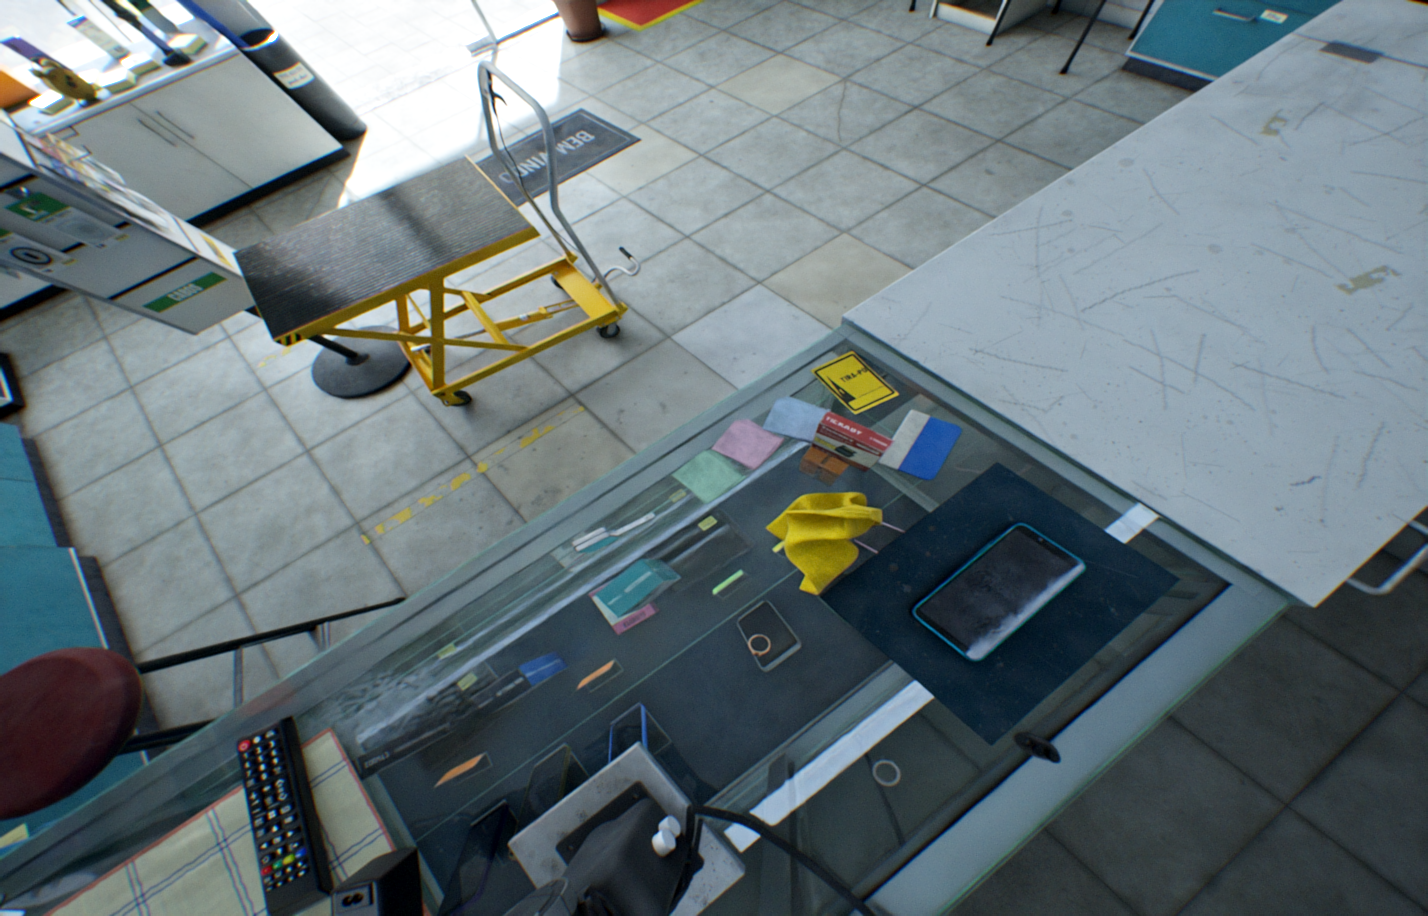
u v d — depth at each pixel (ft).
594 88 7.976
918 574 1.480
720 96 7.514
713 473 1.682
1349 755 3.469
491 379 5.706
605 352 5.690
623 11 8.903
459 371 5.808
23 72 10.594
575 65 8.325
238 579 4.985
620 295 6.033
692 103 7.517
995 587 1.412
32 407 6.328
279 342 3.622
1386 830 3.287
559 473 5.093
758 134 7.037
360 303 3.661
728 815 1.256
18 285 6.801
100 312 6.972
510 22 9.169
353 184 7.594
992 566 1.437
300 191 7.667
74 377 6.476
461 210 3.968
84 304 7.085
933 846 1.236
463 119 8.011
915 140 6.625
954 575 1.440
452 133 7.879
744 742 2.562
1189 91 6.446
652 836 1.168
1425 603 3.797
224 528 5.256
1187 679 1.325
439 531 4.965
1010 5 7.030
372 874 1.221
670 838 1.167
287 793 1.355
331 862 1.338
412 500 5.148
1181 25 5.897
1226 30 5.673
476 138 7.750
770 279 5.881
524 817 2.256
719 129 7.181
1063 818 3.495
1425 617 3.760
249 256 4.015
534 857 1.270
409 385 5.801
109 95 5.974
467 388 5.689
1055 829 3.474
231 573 5.022
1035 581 1.406
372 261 3.822
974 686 1.342
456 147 7.707
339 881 1.318
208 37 6.350
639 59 8.189
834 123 6.956
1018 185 6.079
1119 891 3.304
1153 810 3.459
